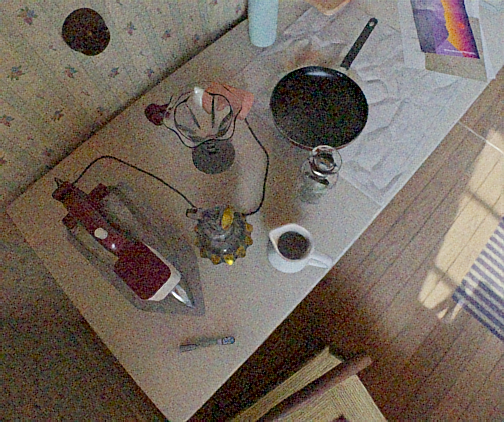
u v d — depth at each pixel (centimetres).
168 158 61.1
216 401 122.5
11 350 86.1
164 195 58.7
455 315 132.4
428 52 69.2
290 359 115.1
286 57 68.6
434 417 119.9
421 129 63.1
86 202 43.6
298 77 65.7
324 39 70.3
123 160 61.0
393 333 130.4
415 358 127.2
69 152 65.2
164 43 63.7
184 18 62.7
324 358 91.7
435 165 154.7
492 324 130.4
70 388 94.9
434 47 69.8
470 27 72.2
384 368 126.1
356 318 132.4
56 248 55.6
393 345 128.9
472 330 130.3
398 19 72.8
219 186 59.3
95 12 47.1
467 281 136.3
